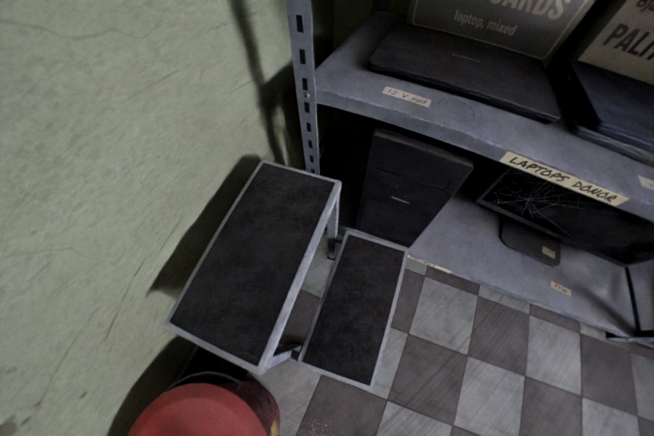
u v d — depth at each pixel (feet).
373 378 1.455
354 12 2.007
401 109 1.111
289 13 0.876
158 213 1.157
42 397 0.798
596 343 2.132
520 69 1.277
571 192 1.707
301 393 1.953
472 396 1.936
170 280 1.400
